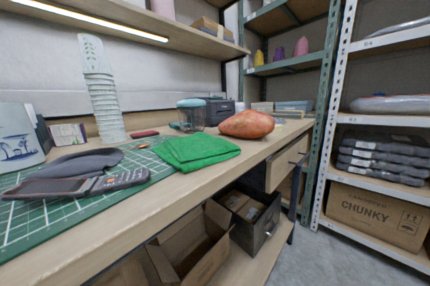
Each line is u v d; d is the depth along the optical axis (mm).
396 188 722
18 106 285
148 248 572
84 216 151
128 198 182
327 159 891
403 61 867
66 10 407
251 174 485
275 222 821
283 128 551
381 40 644
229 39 778
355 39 983
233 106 752
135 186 203
